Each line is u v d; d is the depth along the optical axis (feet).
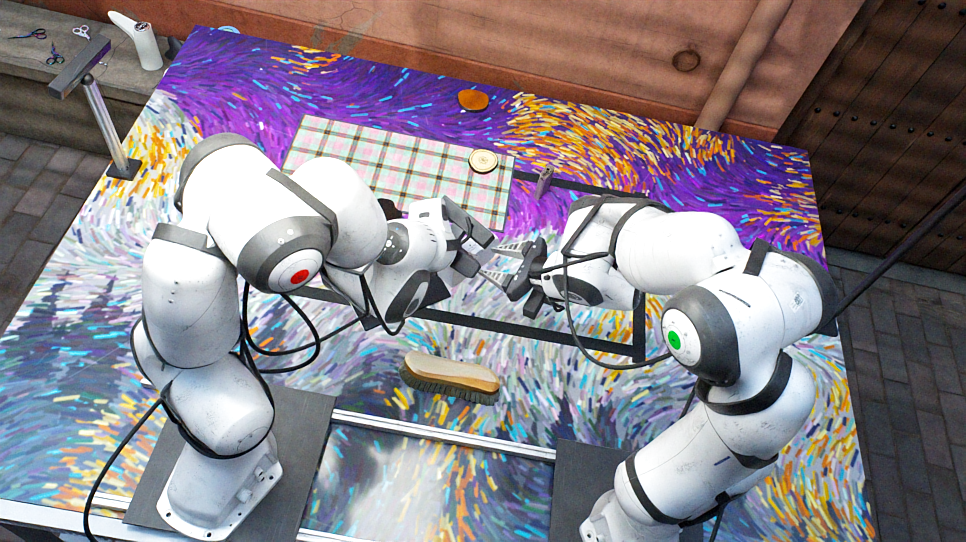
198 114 5.857
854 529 4.633
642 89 7.750
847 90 7.669
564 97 7.972
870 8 6.714
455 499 4.377
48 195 8.443
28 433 4.246
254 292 4.994
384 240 3.236
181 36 8.207
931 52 7.151
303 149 5.786
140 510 4.012
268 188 2.609
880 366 8.752
